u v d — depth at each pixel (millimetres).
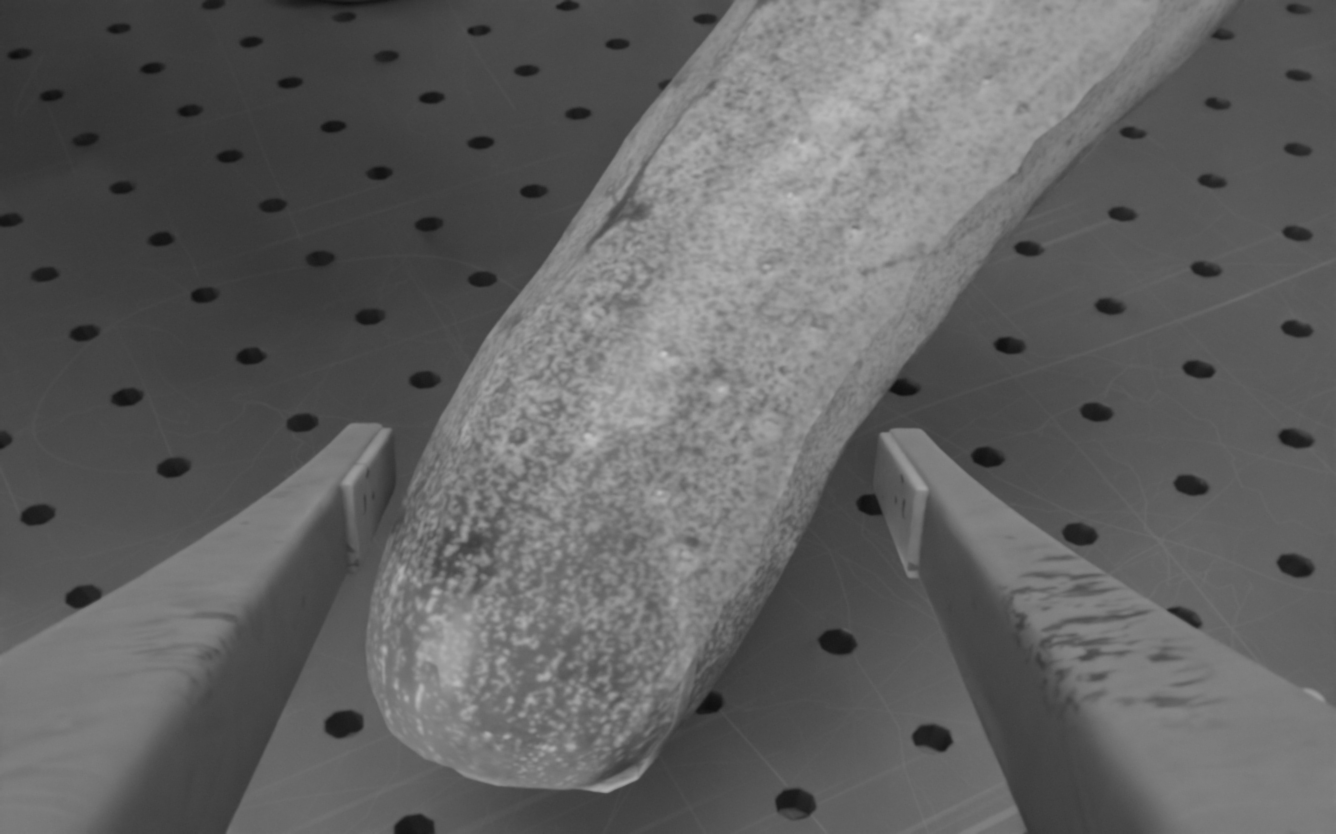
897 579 256
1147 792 79
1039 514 266
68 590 258
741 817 226
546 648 136
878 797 227
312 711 240
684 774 231
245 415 286
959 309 304
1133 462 274
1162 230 320
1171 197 328
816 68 142
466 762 141
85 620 100
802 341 142
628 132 348
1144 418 281
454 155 343
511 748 138
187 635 98
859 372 148
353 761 234
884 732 235
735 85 146
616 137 347
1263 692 91
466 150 344
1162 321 300
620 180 151
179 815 89
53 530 267
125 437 283
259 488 273
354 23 383
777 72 144
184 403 289
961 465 274
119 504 271
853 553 260
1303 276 309
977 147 145
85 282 315
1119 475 272
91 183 338
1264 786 78
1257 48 368
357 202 332
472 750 139
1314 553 258
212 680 96
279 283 313
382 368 295
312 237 324
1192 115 349
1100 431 279
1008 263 313
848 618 251
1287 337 296
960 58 141
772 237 141
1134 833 79
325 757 234
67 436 284
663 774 231
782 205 141
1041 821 97
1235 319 300
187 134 351
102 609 102
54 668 92
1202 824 75
